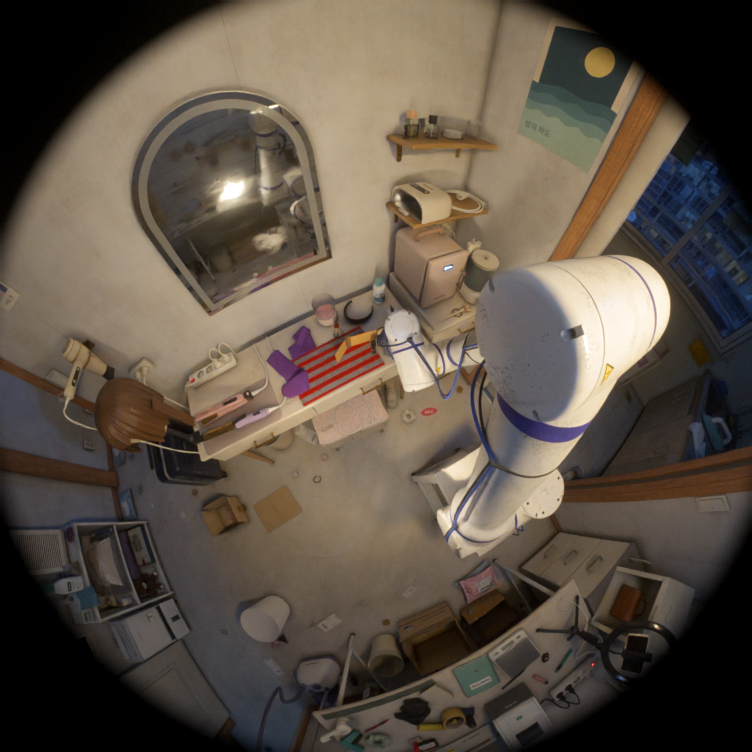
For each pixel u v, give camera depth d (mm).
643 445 1130
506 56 306
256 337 1099
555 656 436
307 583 1199
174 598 1006
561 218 591
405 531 1360
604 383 128
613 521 770
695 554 301
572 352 115
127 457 1463
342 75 345
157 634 631
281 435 1380
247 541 1297
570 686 312
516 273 140
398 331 681
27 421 624
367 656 955
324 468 1528
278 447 1478
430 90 447
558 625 511
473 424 1639
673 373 1213
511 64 320
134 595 708
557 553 1022
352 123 495
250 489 1452
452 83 431
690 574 298
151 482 1401
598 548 789
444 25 240
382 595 1175
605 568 629
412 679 830
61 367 467
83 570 490
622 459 1250
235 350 1085
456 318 1027
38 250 210
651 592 415
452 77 410
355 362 1005
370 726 341
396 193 785
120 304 534
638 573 451
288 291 980
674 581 293
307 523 1376
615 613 445
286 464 1533
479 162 735
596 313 111
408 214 777
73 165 163
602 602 512
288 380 974
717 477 275
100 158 203
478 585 1086
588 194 446
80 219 264
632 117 191
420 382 697
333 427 1191
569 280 120
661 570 447
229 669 787
